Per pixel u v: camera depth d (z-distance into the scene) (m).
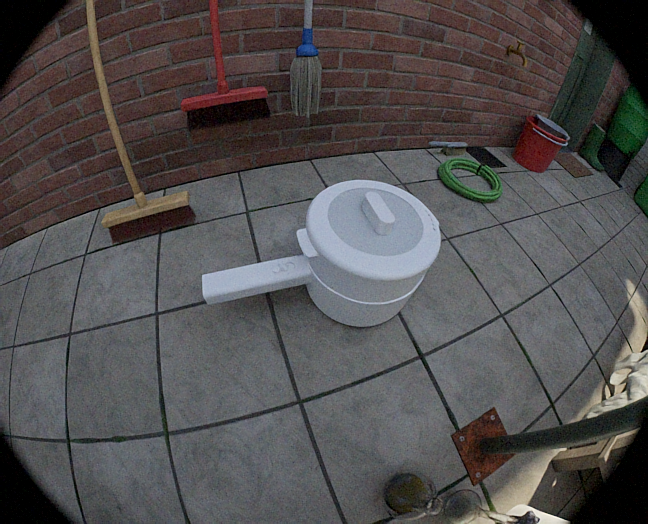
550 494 0.329
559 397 0.493
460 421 0.484
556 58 0.860
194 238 0.773
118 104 0.611
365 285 0.449
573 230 0.928
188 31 0.534
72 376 0.471
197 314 0.620
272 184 0.949
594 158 1.525
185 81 0.652
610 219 1.058
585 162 1.578
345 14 0.629
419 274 0.446
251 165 0.992
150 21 0.460
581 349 0.573
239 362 0.556
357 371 0.557
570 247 0.852
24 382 0.417
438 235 0.486
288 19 0.601
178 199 0.719
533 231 0.888
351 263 0.433
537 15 0.644
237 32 0.591
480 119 1.144
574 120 1.512
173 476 0.386
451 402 0.513
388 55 0.782
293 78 0.700
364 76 0.833
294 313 0.638
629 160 1.344
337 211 0.507
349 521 0.359
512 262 0.776
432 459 0.435
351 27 0.668
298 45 0.681
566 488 0.325
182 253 0.734
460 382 0.541
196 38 0.562
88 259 0.697
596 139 1.416
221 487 0.387
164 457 0.407
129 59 0.520
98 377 0.485
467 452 0.434
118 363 0.516
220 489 0.384
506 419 0.477
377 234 0.475
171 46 0.549
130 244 0.745
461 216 0.900
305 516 0.365
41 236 0.750
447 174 0.996
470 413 0.494
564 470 0.337
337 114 0.933
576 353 0.567
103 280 0.655
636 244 0.949
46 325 0.538
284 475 0.415
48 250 0.708
